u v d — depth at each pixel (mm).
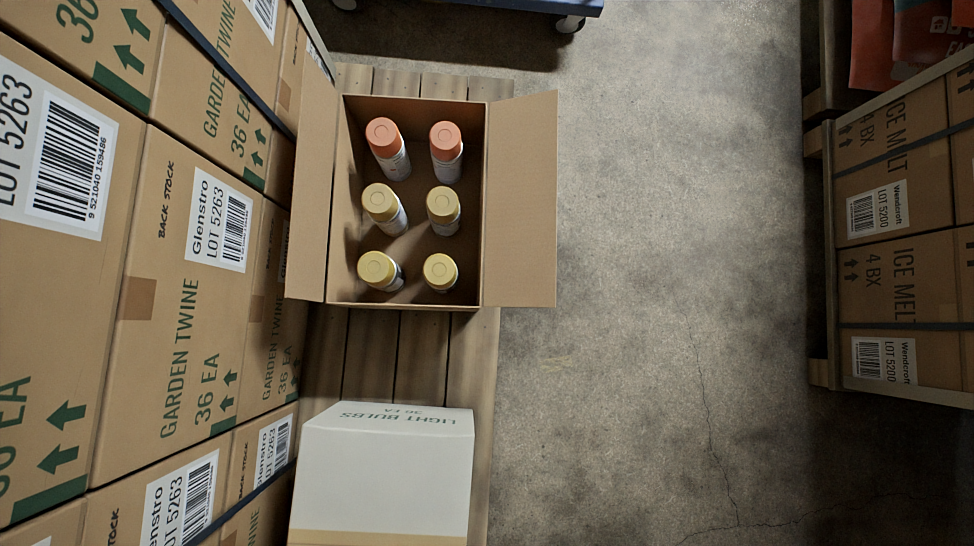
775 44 1346
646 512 1162
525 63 1280
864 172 1112
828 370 1167
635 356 1207
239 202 679
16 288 352
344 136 887
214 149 607
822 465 1210
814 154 1284
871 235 1083
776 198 1289
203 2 560
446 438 778
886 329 1027
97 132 420
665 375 1207
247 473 763
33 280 365
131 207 469
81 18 392
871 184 1090
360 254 1036
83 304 416
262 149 742
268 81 745
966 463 1241
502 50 1279
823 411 1228
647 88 1299
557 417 1173
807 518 1191
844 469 1214
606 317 1213
